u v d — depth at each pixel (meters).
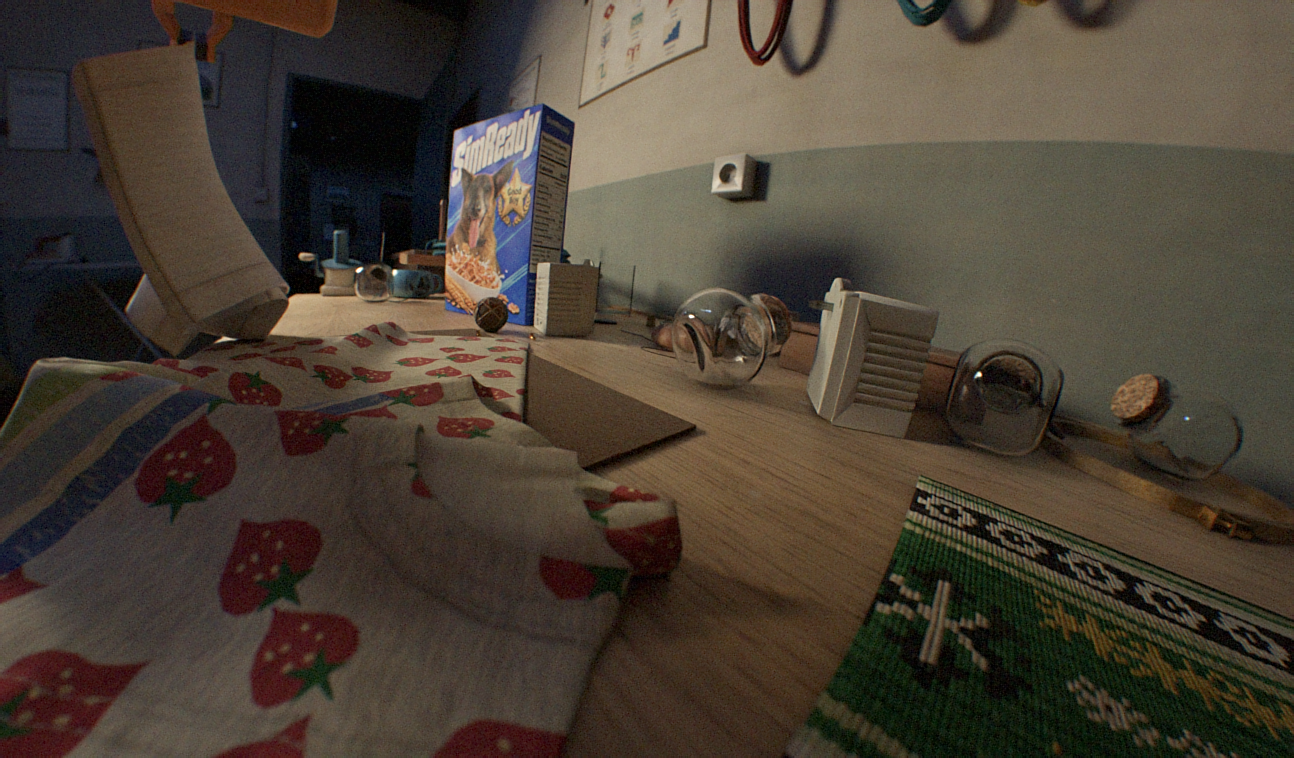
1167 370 0.223
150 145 0.143
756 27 0.543
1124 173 0.231
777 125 0.556
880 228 0.461
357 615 0.062
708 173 0.681
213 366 0.143
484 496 0.094
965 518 0.119
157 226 0.157
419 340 0.317
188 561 0.056
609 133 0.898
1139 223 0.229
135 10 0.850
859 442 0.202
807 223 0.546
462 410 0.155
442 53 2.027
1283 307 0.134
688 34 0.656
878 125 0.434
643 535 0.089
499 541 0.083
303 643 0.053
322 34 0.201
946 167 0.379
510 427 0.142
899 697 0.055
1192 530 0.100
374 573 0.070
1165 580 0.071
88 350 1.133
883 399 0.213
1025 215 0.319
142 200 0.145
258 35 1.302
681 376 0.313
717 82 0.630
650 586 0.089
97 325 1.149
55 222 0.899
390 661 0.055
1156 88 0.186
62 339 1.027
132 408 0.066
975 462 0.183
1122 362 0.258
